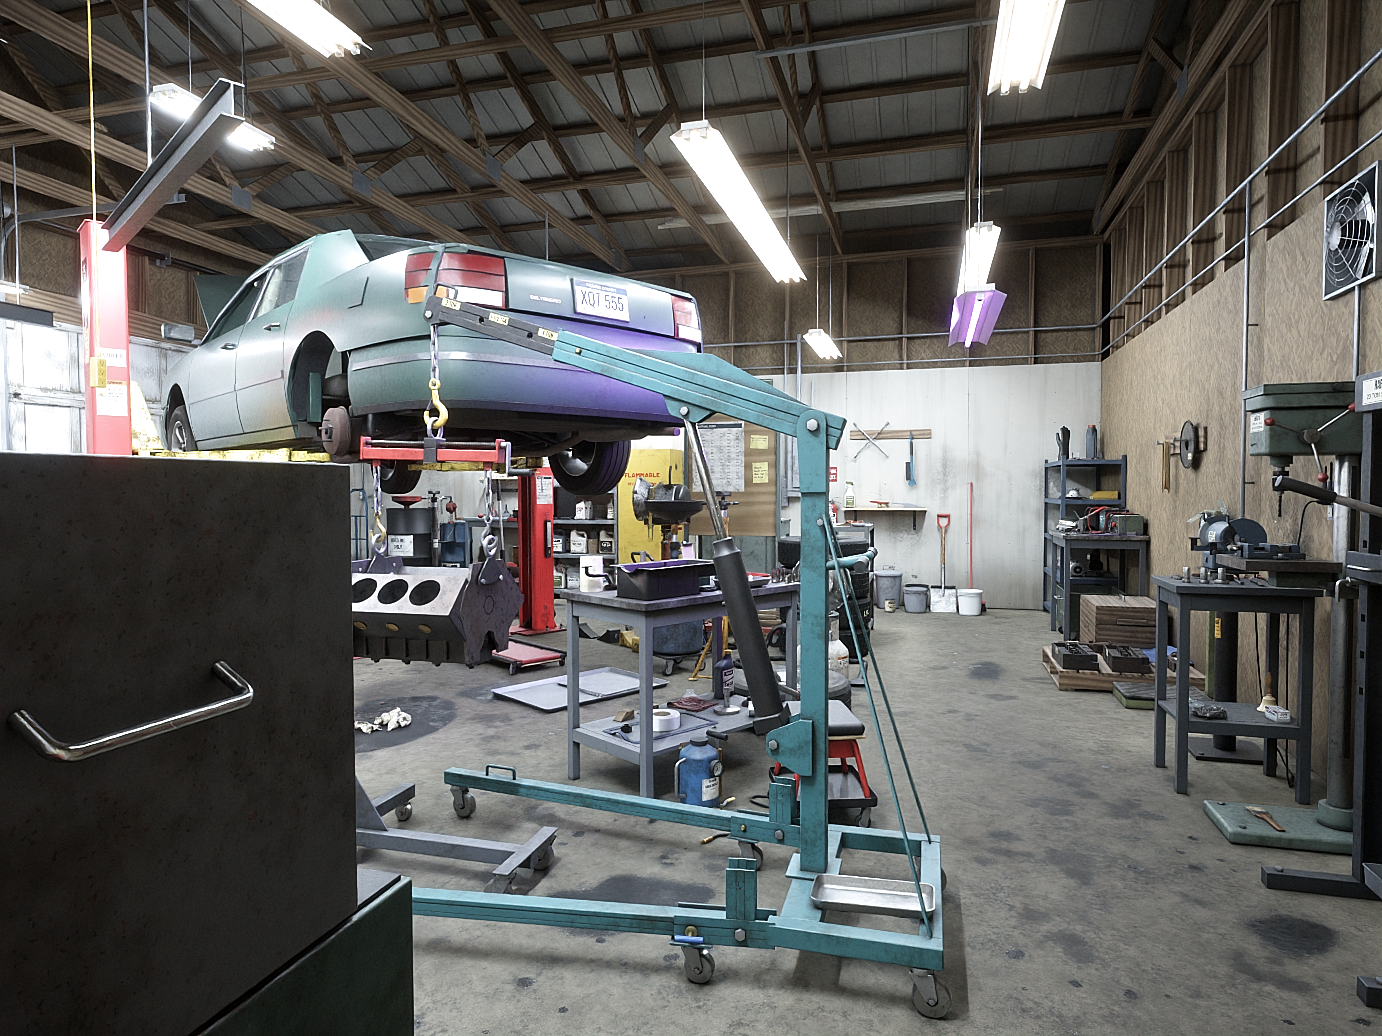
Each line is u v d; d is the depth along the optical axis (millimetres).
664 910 2082
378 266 3733
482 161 6364
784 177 7959
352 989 542
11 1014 340
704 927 2033
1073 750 3867
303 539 497
